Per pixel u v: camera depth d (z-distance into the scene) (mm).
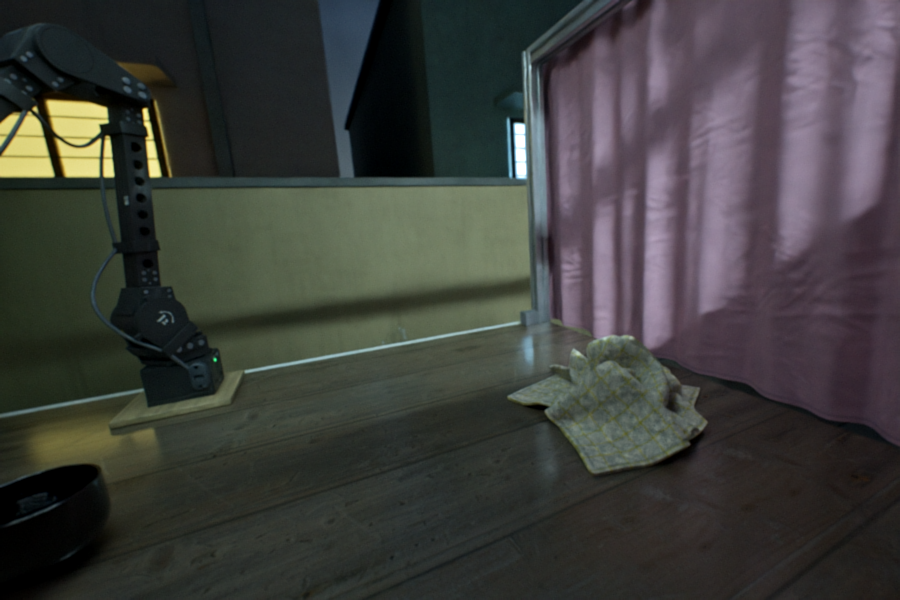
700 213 671
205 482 470
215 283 2074
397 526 384
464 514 395
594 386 528
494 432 547
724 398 611
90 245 1839
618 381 514
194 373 676
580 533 363
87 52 552
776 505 385
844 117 479
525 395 649
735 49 594
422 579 325
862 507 376
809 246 535
